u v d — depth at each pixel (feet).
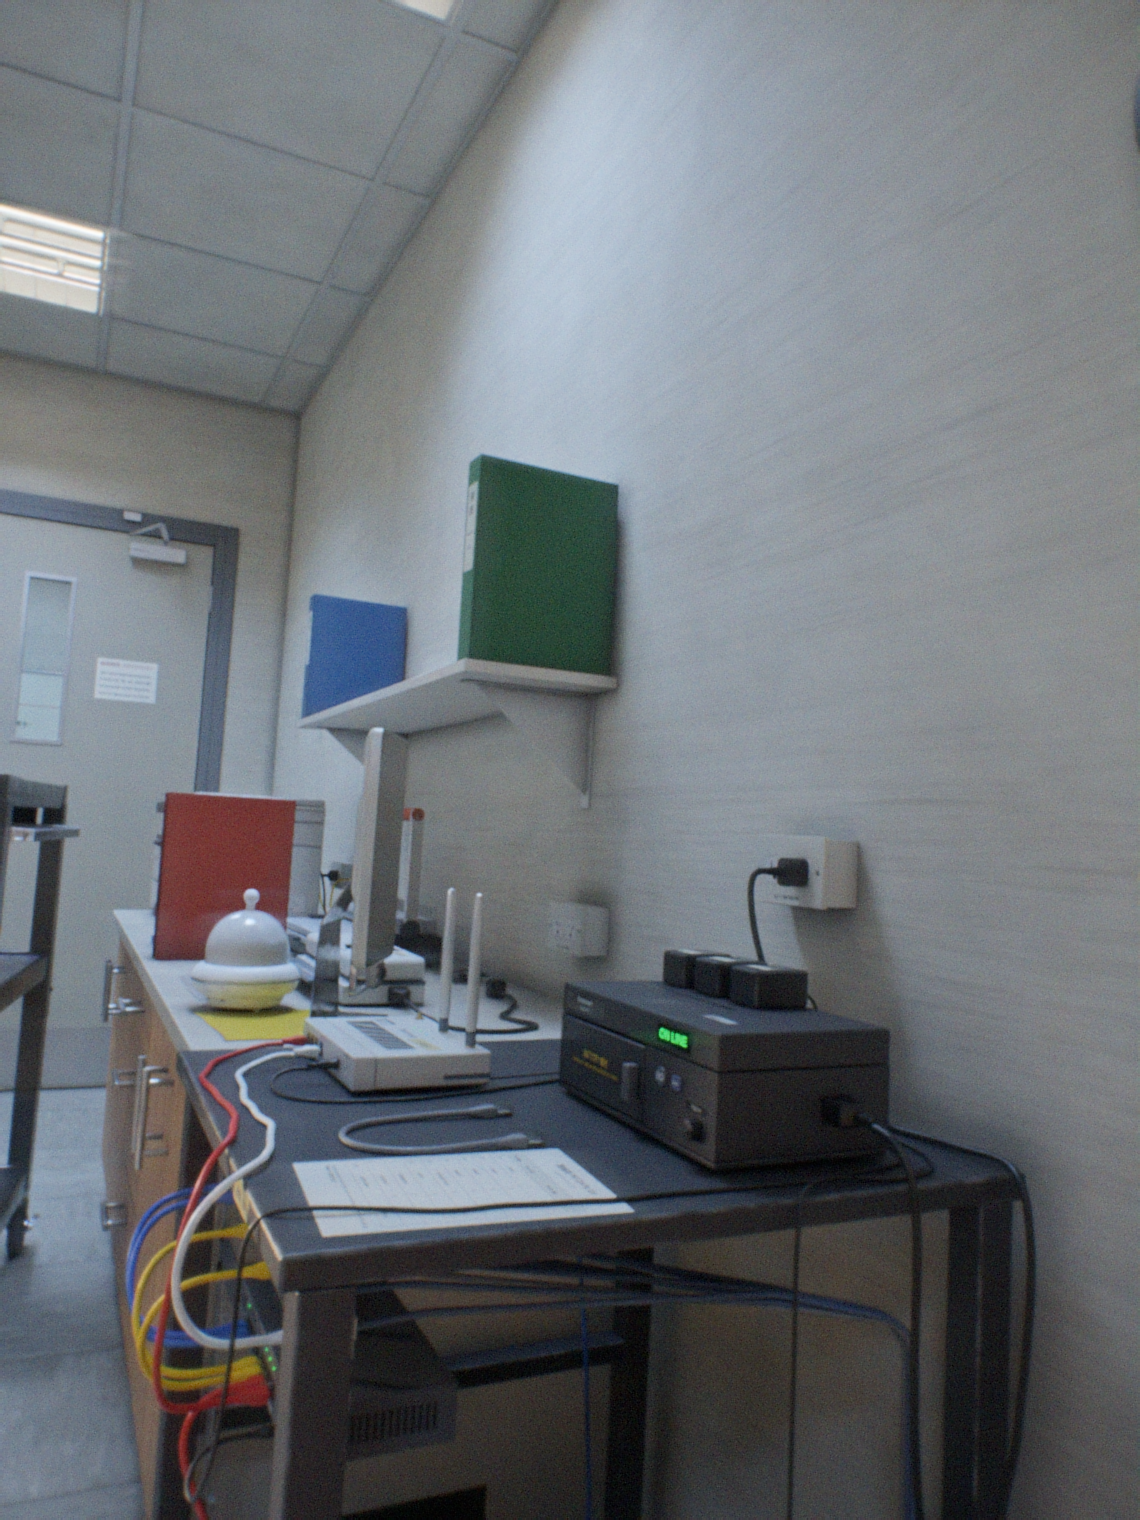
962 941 3.244
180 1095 4.745
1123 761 2.803
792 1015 3.091
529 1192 2.503
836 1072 2.868
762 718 4.271
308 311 11.444
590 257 6.172
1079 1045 2.851
